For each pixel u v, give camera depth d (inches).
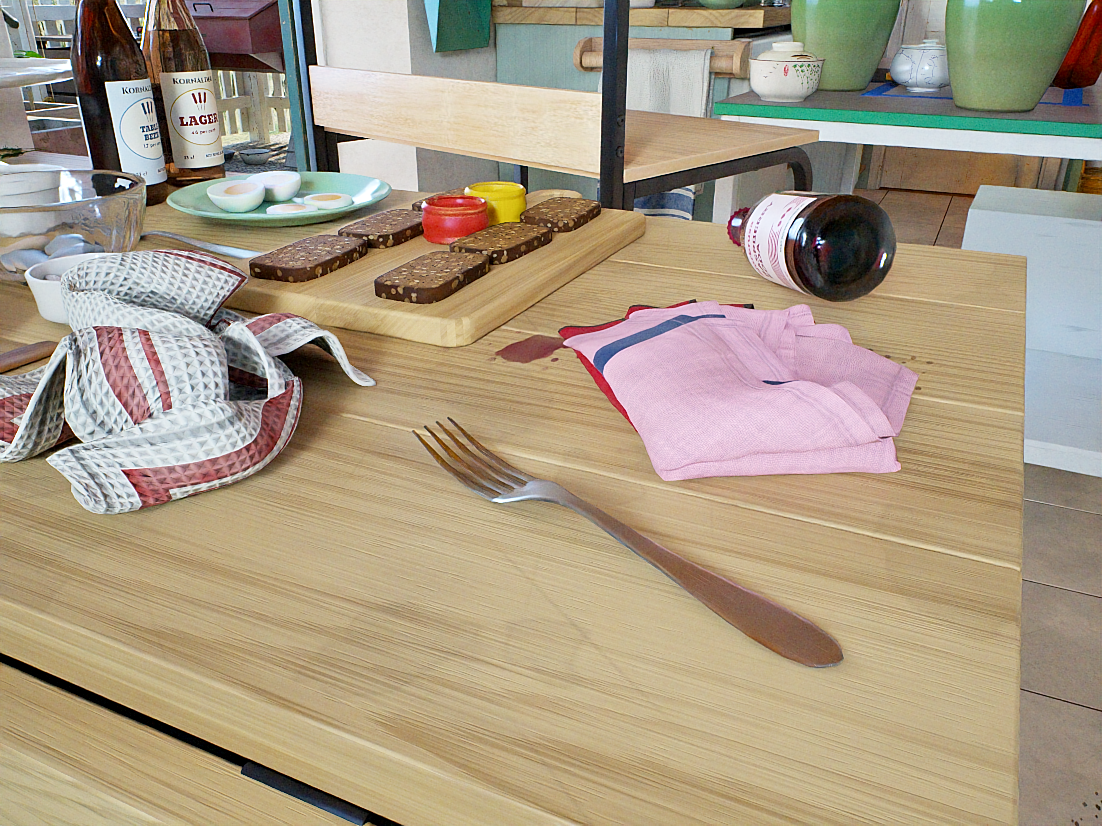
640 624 11.28
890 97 64.69
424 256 22.95
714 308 17.85
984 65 55.54
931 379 18.37
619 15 36.07
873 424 13.83
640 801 8.83
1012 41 54.05
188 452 13.19
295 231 29.37
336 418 16.65
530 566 12.40
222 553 12.67
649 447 14.48
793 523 13.42
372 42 75.94
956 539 13.04
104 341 14.06
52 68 38.18
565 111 39.52
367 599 11.73
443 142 45.65
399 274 21.44
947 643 10.97
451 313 19.96
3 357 18.97
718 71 76.07
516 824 8.88
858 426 13.77
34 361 19.03
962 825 8.58
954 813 8.71
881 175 182.03
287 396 15.13
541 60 85.01
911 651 10.83
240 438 13.50
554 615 11.44
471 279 21.93
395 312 20.10
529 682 10.33
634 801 8.83
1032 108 57.27
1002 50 54.53
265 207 31.37
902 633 11.13
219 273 18.91
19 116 46.06
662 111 78.86
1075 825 43.63
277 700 10.06
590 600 11.72
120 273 17.79
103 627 11.20
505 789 8.95
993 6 53.68
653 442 14.39
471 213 24.90
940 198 174.09
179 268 18.43
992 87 56.03
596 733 9.63
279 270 21.96
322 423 16.45
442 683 10.32
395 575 12.21
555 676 10.42
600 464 15.06
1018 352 19.75
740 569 12.35
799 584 12.04
